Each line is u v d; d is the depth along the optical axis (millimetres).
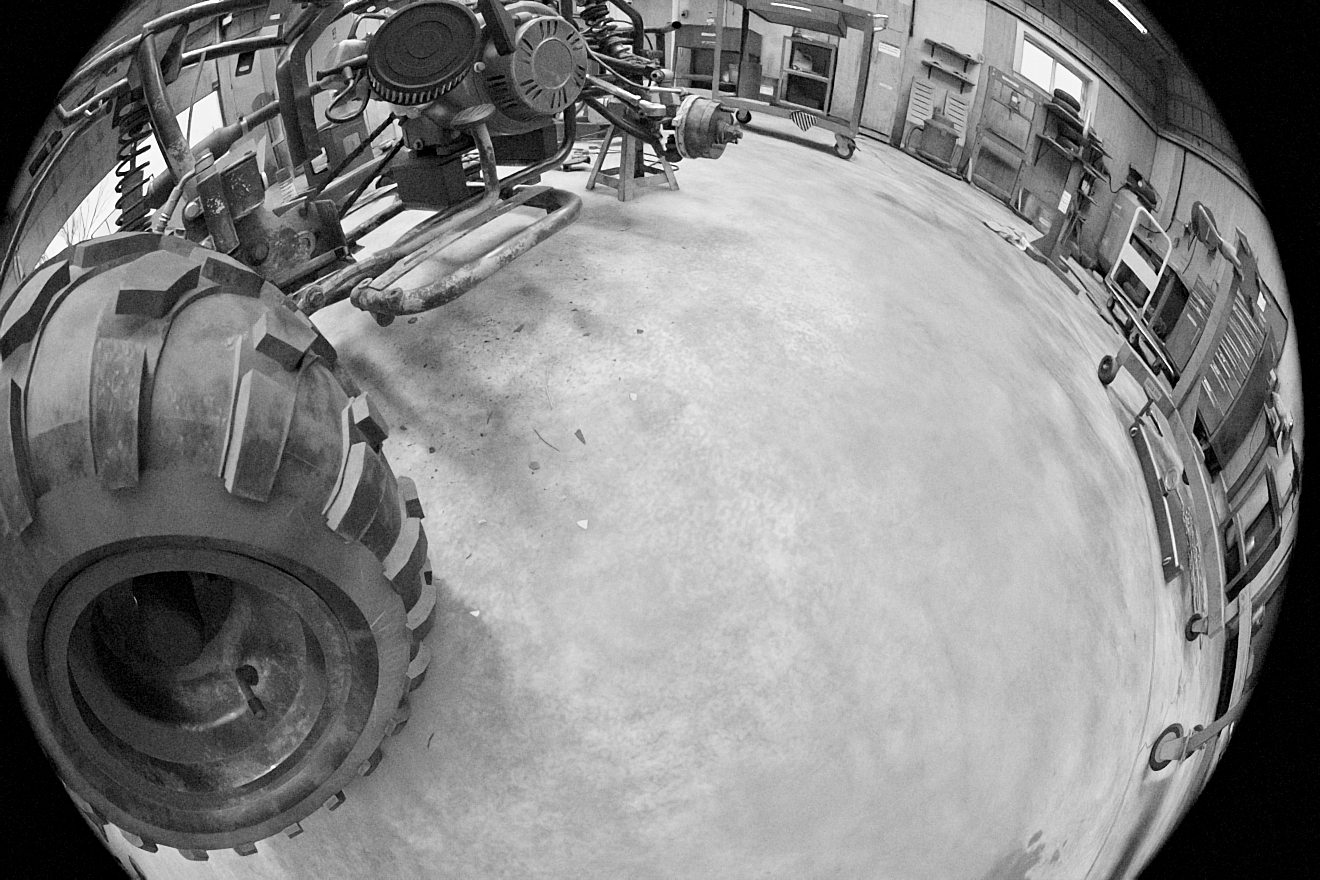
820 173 1135
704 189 877
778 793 203
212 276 79
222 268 82
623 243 664
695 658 278
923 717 222
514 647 280
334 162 847
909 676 249
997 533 324
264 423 81
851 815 177
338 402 136
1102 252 1468
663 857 172
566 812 198
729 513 356
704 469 384
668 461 389
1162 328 776
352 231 441
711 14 2367
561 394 441
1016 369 512
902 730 219
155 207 135
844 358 488
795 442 404
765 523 349
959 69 1549
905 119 2312
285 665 143
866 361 487
